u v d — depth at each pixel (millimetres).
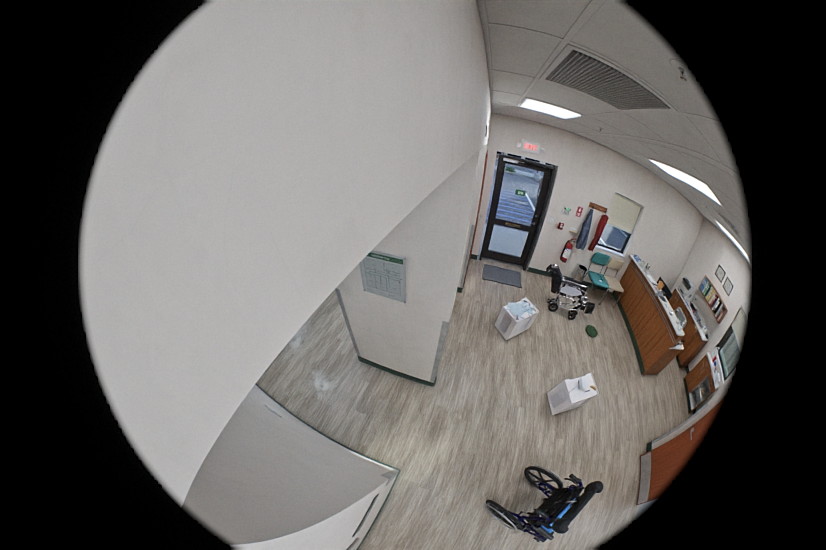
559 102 1020
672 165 697
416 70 97
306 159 53
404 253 1194
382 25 51
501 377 2162
